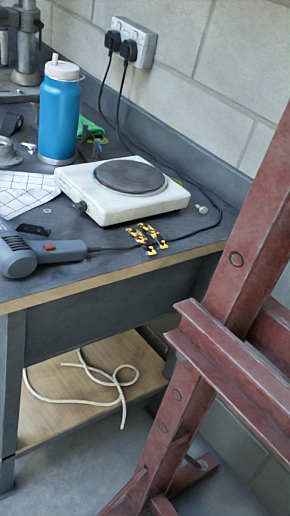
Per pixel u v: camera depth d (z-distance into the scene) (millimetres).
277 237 819
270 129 1103
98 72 1548
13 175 1192
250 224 746
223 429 1587
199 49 1205
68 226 1062
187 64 1246
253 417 826
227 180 1217
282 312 911
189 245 1071
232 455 1591
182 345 927
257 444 1475
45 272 933
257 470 1518
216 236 1114
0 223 921
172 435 1129
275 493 1480
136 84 1422
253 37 1077
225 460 1630
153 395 1688
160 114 1376
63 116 1173
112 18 1359
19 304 887
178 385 1044
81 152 1322
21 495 1471
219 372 889
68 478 1525
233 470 1611
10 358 1035
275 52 1045
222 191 1241
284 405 747
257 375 784
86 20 1527
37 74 1583
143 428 1688
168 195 1118
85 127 1324
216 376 881
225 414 1554
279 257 829
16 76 1565
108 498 1497
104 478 1540
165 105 1350
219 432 1609
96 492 1505
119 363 1609
